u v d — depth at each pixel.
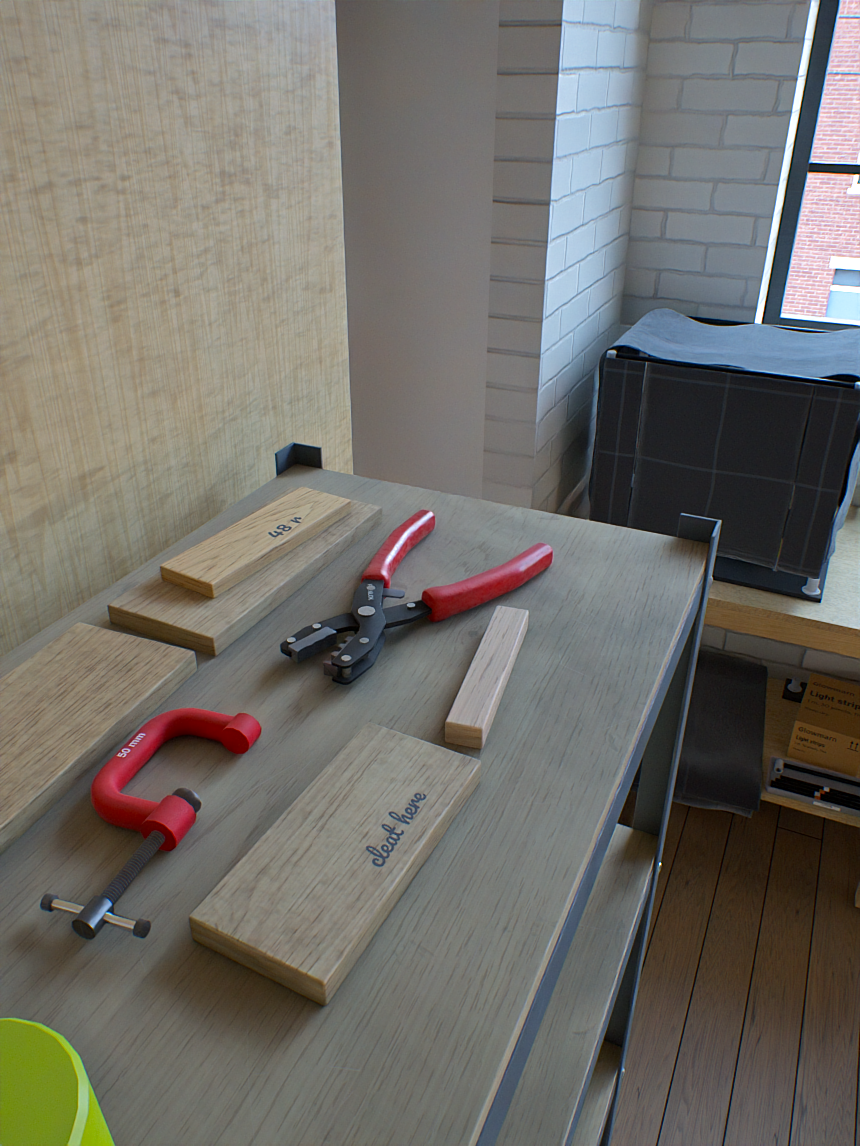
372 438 2.171
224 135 0.749
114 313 0.678
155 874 0.429
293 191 0.854
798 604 1.991
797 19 2.040
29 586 0.657
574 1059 0.685
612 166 2.107
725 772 2.304
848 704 2.387
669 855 2.383
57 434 0.652
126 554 0.745
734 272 2.325
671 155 2.267
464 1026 0.362
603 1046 1.043
